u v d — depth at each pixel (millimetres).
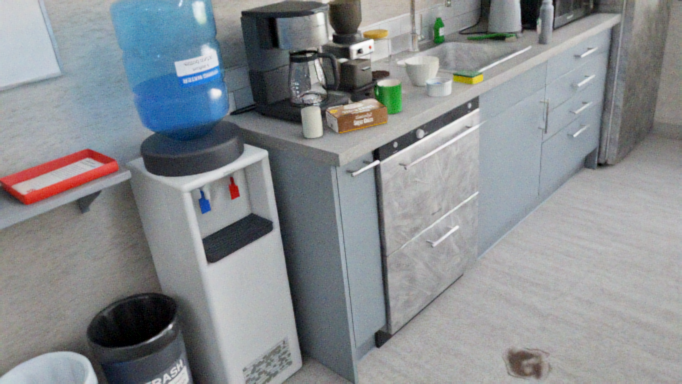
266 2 2041
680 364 1950
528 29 2822
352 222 1771
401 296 2055
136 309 1787
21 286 1646
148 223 1778
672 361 1966
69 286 1752
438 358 2087
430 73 2077
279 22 1742
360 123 1741
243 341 1829
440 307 2350
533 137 2608
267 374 1944
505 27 2649
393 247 1936
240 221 1815
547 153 2773
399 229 1937
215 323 1730
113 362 1559
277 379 1999
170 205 1611
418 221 2014
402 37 2643
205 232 1750
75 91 1626
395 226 1915
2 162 1530
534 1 2728
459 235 2269
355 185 1738
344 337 1937
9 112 1514
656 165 3335
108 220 1795
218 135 1657
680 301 2241
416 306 2152
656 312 2197
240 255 1731
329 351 2042
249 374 1883
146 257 1928
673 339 2059
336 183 1671
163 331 1605
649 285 2348
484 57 2634
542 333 2153
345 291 1830
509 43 2591
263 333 1889
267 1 2043
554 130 2768
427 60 2153
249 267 1771
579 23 2834
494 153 2362
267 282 1845
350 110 1757
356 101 1982
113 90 1707
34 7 1487
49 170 1588
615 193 3078
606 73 3108
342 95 2100
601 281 2403
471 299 2377
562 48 2513
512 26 2648
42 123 1581
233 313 1768
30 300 1674
